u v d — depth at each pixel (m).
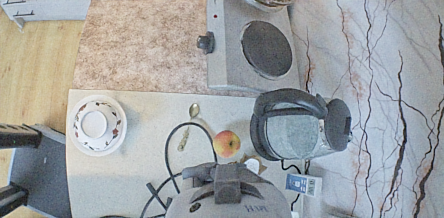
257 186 0.120
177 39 0.421
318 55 0.478
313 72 0.498
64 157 0.763
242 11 0.439
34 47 0.918
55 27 0.996
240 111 0.461
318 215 0.444
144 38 0.389
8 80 0.813
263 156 0.458
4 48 0.798
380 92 0.315
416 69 0.235
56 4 0.787
